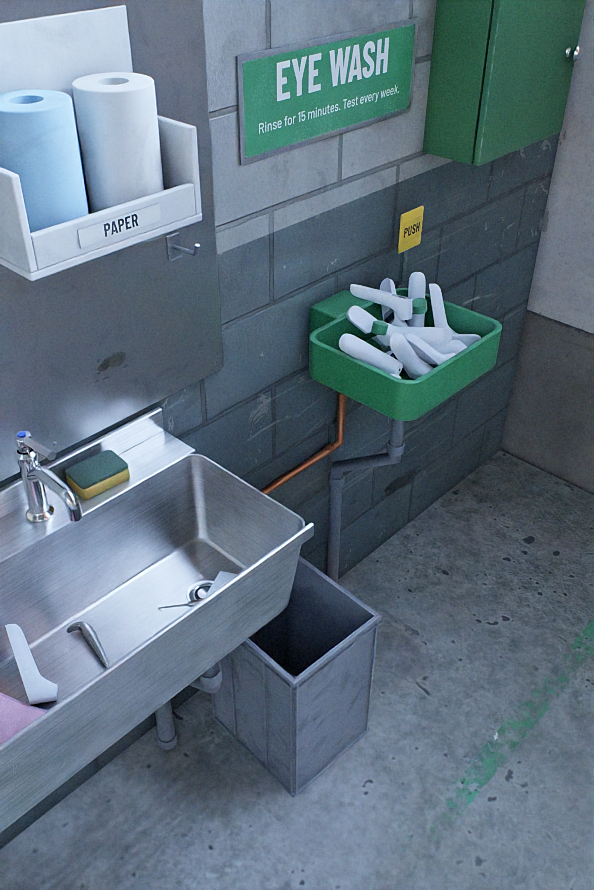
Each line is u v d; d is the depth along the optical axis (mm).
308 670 1670
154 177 1196
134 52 1227
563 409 2703
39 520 1380
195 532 1616
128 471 1467
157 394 1562
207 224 1476
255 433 1850
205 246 1494
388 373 1656
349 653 1774
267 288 1676
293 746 1786
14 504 1401
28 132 1035
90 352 1402
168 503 1541
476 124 1747
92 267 1332
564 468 2804
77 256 1133
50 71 1138
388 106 1710
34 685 1297
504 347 2632
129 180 1172
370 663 1874
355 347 1602
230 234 1536
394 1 1599
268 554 1321
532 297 2601
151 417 1557
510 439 2913
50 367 1354
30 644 1408
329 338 1747
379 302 1743
